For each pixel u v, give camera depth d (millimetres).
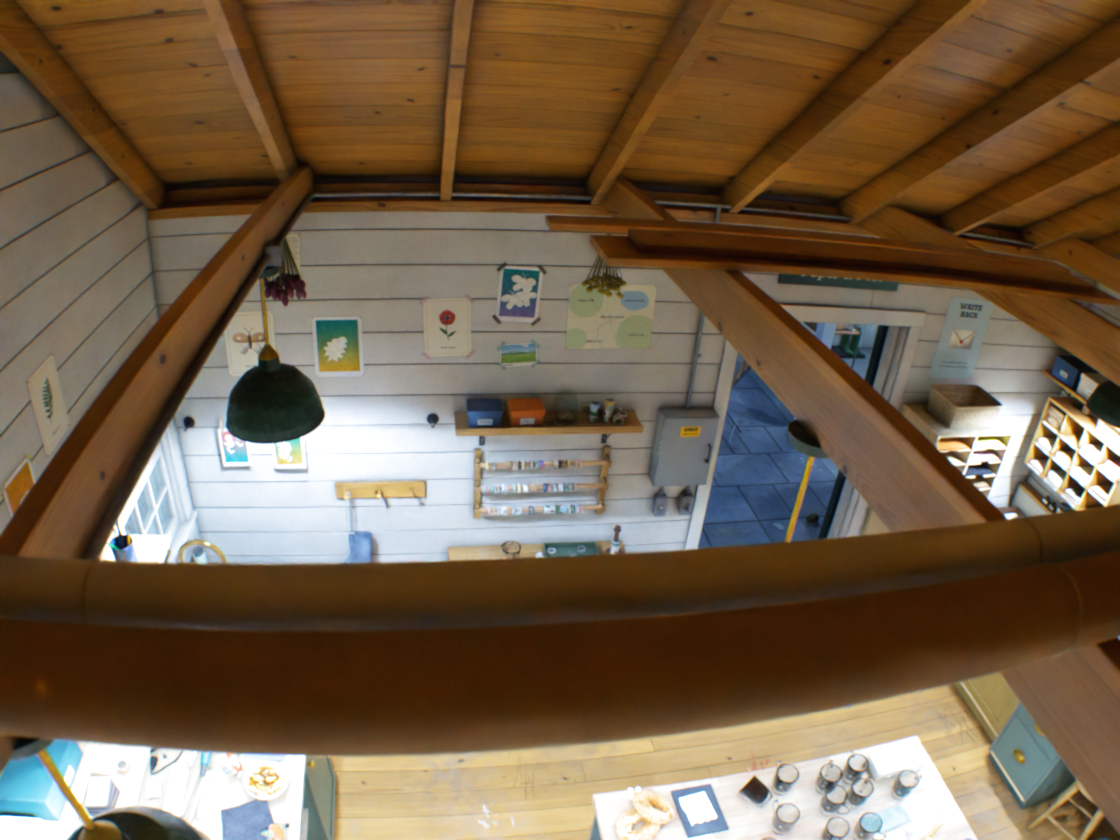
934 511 910
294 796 2154
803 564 611
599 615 573
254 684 436
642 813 2182
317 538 3310
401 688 451
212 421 2940
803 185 2845
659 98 1936
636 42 1835
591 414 3098
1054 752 2858
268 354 1996
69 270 1860
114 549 1973
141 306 2483
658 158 2611
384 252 2727
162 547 2161
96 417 866
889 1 1556
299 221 2611
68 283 1859
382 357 2934
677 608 584
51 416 1769
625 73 2003
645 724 480
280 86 1945
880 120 2227
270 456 3065
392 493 3232
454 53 1675
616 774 3344
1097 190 2610
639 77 2026
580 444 3283
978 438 3370
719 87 2076
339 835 2894
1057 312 1862
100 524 839
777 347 1376
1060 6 1457
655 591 583
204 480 3068
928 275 1724
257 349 2823
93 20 1449
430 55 1865
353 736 445
